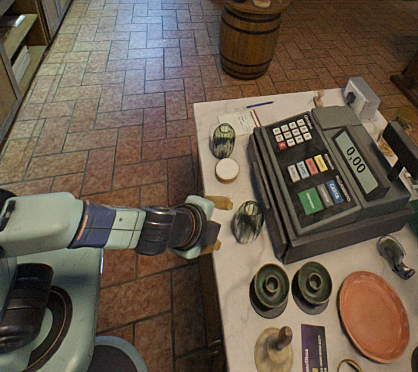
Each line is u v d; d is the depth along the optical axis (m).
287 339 0.548
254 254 0.781
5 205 0.346
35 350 0.482
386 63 3.304
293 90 2.703
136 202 1.705
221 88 2.587
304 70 2.976
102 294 1.354
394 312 0.716
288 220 0.763
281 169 0.857
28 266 0.459
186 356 1.232
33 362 0.471
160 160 1.944
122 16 3.310
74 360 0.480
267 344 0.607
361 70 3.121
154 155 1.965
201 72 2.724
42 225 0.339
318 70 3.010
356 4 4.557
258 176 0.878
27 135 1.951
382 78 3.058
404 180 1.035
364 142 0.924
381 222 0.797
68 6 3.318
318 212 0.754
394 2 4.855
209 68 2.787
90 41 2.864
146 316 1.316
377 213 0.795
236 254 0.775
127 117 2.187
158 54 2.848
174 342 1.262
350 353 0.651
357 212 0.751
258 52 2.521
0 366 0.430
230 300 0.696
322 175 0.827
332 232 0.754
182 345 1.257
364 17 4.212
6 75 1.849
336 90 1.385
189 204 0.530
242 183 0.939
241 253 0.779
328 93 1.359
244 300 0.700
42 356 0.472
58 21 2.792
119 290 1.374
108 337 1.110
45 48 2.522
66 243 0.356
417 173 0.726
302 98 1.306
